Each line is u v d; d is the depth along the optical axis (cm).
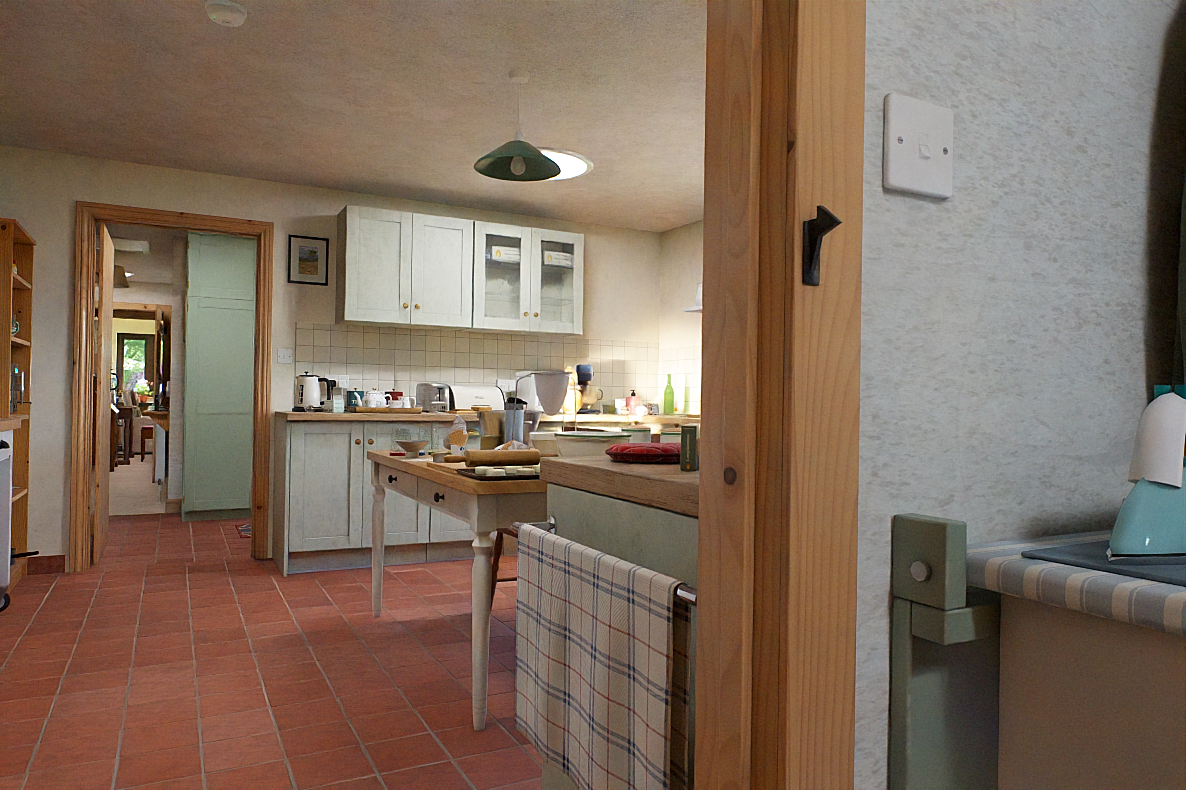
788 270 67.2
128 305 949.9
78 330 447.6
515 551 518.0
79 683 277.7
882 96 73.0
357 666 299.8
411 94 350.0
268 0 268.7
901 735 72.1
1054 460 85.2
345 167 463.5
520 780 212.6
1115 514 90.5
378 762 221.7
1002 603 71.0
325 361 511.0
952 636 68.5
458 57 311.1
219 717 250.3
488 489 241.0
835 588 68.9
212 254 638.2
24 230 401.5
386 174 476.6
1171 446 66.1
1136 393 92.3
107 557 489.4
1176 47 96.0
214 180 481.3
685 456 114.6
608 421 544.7
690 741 96.8
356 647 322.5
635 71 321.5
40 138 419.8
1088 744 64.2
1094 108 88.3
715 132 76.7
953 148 77.5
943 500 77.0
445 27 286.1
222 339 641.9
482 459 268.8
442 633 343.7
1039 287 83.8
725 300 74.8
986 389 79.9
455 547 499.1
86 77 337.2
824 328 68.2
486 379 561.9
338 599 398.0
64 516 446.5
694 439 114.3
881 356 73.0
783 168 68.0
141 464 1125.7
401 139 411.4
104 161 454.8
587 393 551.6
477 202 541.0
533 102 357.0
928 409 76.0
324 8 273.6
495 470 248.1
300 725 245.5
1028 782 68.6
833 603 68.8
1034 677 68.2
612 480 115.1
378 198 527.0
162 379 970.8
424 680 286.3
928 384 76.0
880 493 73.0
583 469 123.2
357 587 423.9
